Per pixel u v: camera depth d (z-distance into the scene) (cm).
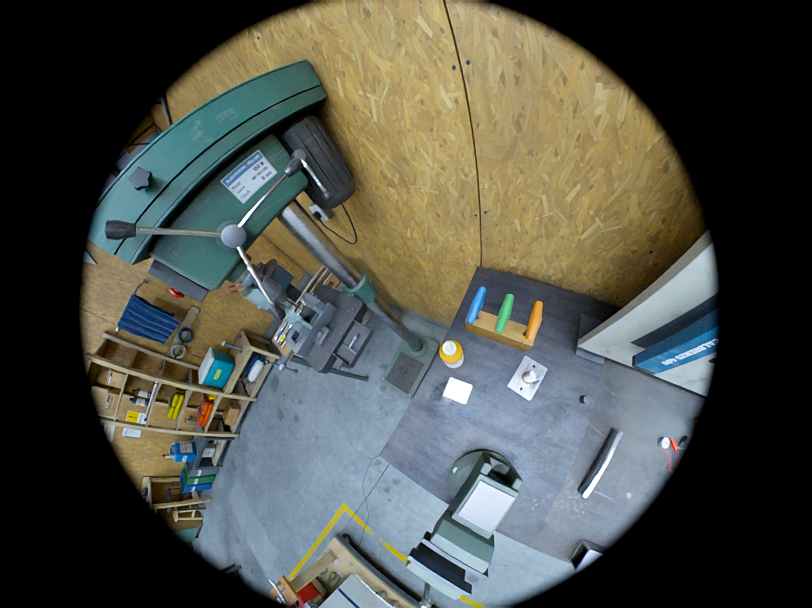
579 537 13.9
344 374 118.1
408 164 36.7
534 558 43.0
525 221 34.1
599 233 24.6
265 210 29.7
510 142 22.1
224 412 162.4
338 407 141.6
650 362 14.1
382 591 45.7
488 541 15.9
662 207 12.6
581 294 39.6
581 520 15.9
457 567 15.3
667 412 16.4
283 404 164.0
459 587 11.0
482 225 42.3
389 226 63.1
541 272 43.4
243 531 96.4
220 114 14.2
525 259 43.3
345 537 79.5
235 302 174.6
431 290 93.1
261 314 206.5
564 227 29.1
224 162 19.7
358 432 125.2
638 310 14.6
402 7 8.6
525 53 9.6
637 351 19.1
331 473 113.7
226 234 21.9
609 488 16.6
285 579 33.6
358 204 59.5
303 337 50.1
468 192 36.1
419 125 26.9
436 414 40.1
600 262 28.9
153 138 56.3
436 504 82.4
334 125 33.0
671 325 11.5
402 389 125.7
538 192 26.9
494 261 51.1
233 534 95.1
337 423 134.5
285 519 98.9
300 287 244.4
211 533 97.8
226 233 21.9
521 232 37.2
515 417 33.1
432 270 75.5
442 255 62.9
